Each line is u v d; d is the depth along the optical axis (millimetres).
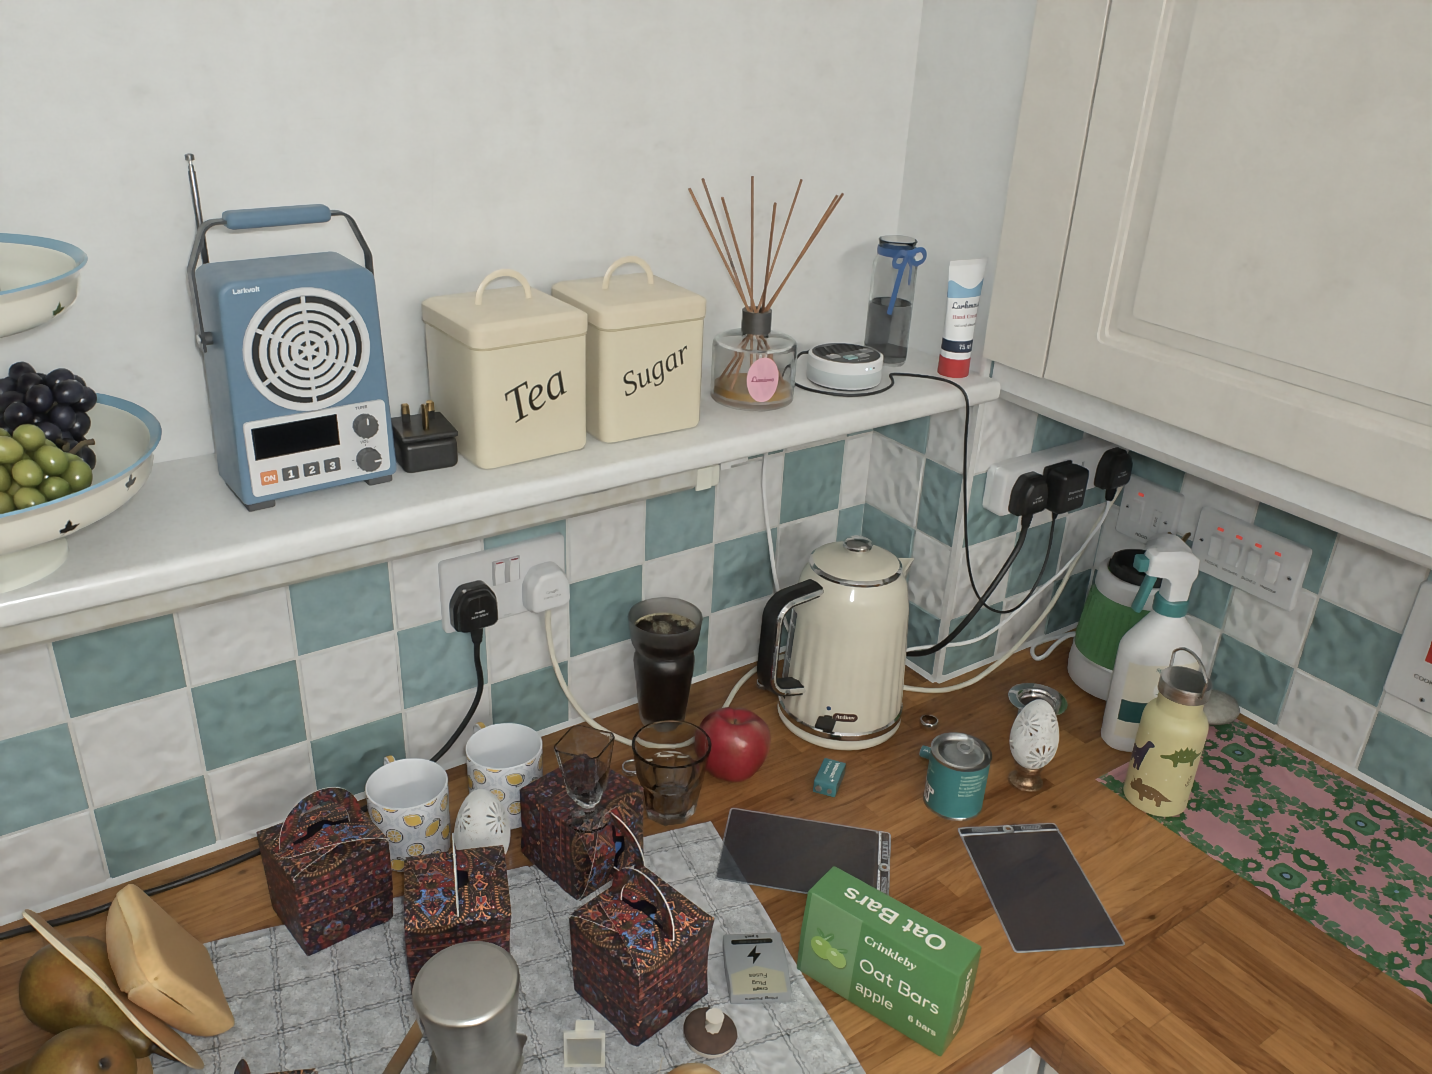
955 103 1275
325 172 980
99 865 1101
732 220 1246
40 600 790
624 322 1030
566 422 1037
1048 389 1261
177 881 1113
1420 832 1274
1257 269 1010
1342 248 946
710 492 1374
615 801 1116
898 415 1228
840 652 1303
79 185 879
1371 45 894
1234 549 1419
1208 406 1078
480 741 1231
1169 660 1327
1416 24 865
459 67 1012
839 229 1339
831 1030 993
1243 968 1084
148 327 947
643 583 1371
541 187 1101
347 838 1041
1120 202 1108
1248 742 1415
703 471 1146
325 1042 959
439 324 997
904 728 1409
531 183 1094
